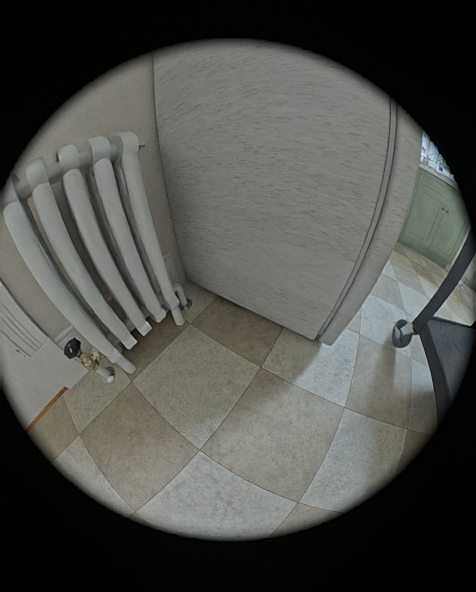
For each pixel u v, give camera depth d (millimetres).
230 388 421
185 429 330
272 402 382
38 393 243
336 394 368
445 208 549
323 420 320
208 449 292
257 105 187
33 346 235
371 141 130
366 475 154
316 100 132
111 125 231
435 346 215
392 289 672
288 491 187
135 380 427
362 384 369
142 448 273
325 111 139
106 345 340
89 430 270
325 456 241
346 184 204
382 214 192
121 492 152
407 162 108
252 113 203
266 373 449
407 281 716
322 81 98
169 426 333
